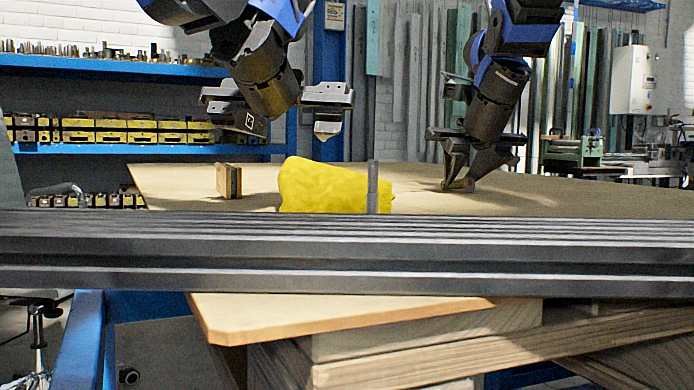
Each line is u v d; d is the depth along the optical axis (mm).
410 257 276
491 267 282
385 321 257
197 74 3105
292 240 274
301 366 276
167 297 829
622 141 5485
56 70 3368
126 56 2967
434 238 278
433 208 619
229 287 277
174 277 276
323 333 256
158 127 3041
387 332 271
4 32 3291
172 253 275
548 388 2040
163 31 3649
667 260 277
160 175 1011
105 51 2949
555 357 321
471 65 751
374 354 272
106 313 796
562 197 756
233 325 233
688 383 421
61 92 3446
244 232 292
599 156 4108
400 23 4224
